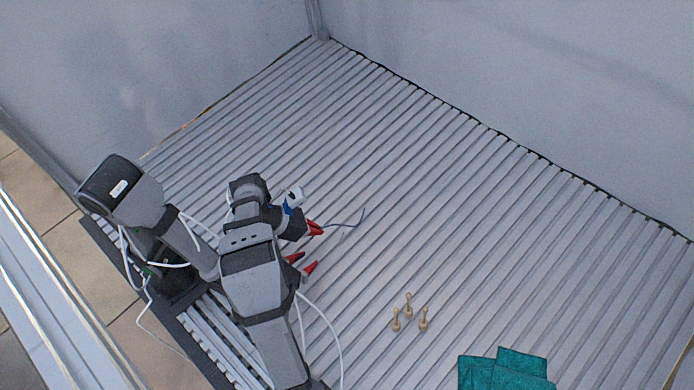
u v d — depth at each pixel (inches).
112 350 9.36
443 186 46.35
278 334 25.23
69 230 81.78
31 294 10.13
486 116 49.27
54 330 9.62
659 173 38.76
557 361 36.32
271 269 25.03
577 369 35.87
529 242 42.17
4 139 95.98
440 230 44.16
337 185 48.00
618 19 32.85
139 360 67.81
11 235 10.73
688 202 38.90
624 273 39.79
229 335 38.52
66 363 9.13
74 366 9.16
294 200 37.38
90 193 26.31
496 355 36.68
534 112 44.19
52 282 9.95
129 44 44.21
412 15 47.68
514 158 47.51
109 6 40.99
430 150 49.02
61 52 40.05
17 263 10.61
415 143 50.33
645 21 31.76
